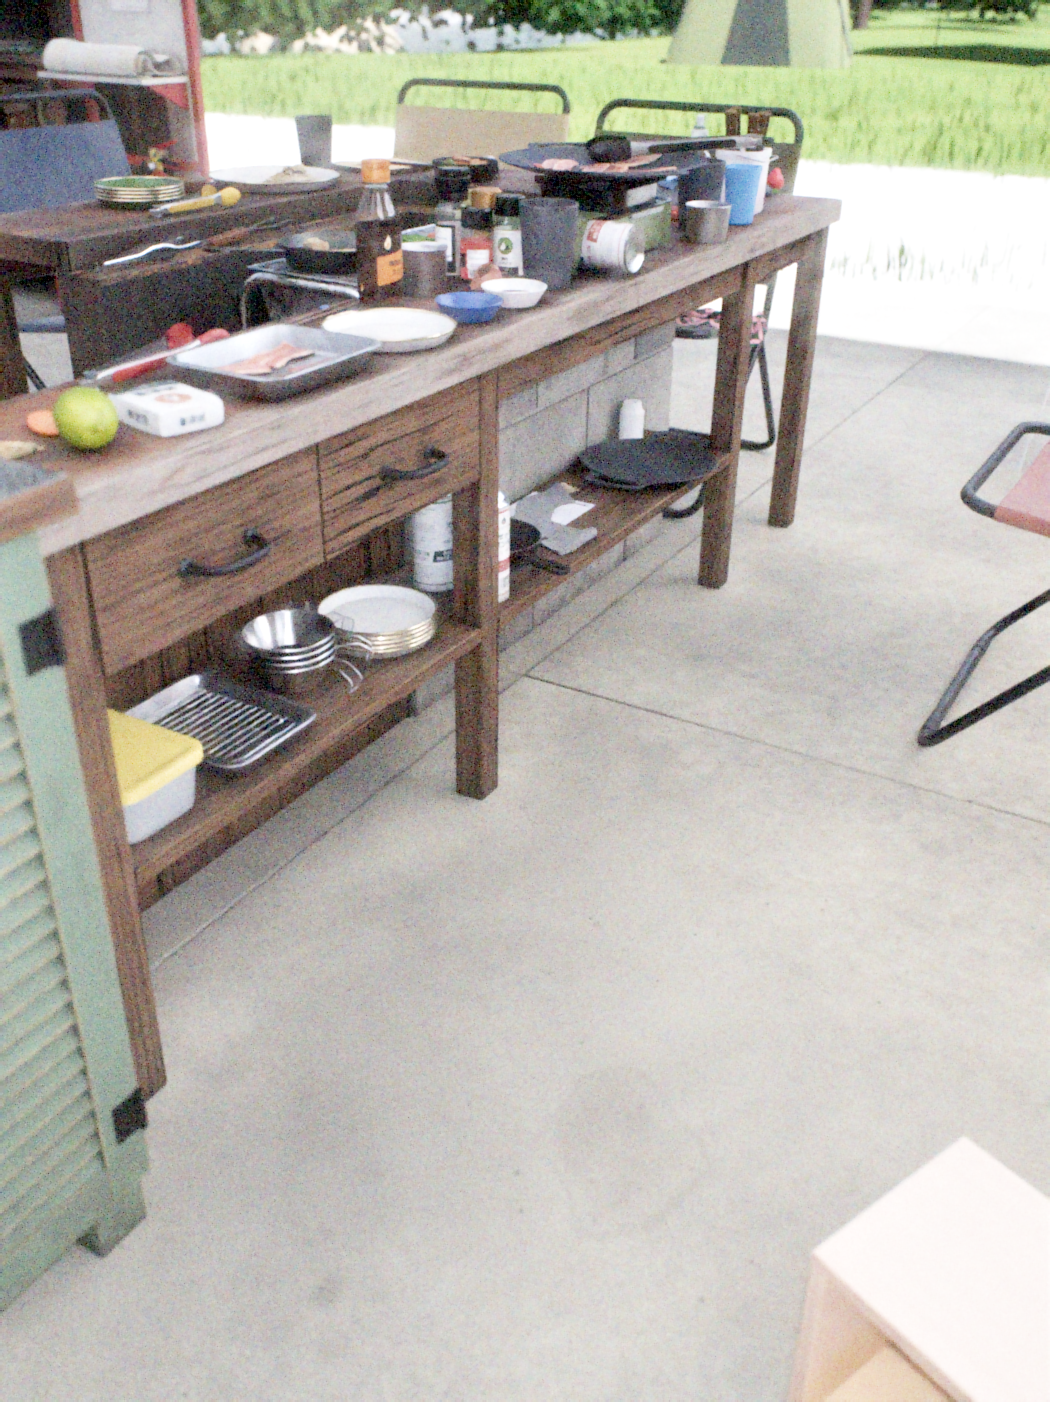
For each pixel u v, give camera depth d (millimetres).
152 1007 1433
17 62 4572
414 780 2065
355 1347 1213
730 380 2522
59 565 1158
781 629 2567
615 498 2345
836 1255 1052
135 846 1390
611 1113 1465
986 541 2988
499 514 1877
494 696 1957
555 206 1911
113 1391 1174
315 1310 1246
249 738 1582
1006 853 1915
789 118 3015
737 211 2403
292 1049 1545
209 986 1639
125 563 1227
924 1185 1115
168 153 4644
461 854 1893
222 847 1872
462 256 1922
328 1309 1247
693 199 2319
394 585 1887
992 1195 1107
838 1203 1363
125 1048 1202
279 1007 1607
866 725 2239
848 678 2390
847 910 1791
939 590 2743
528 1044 1557
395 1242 1313
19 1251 1148
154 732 1454
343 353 1528
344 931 1737
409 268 1838
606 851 1904
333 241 2391
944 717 2268
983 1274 1040
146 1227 1325
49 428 1271
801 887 1835
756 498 3218
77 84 4590
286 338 1560
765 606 2661
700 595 2705
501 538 1898
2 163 2995
